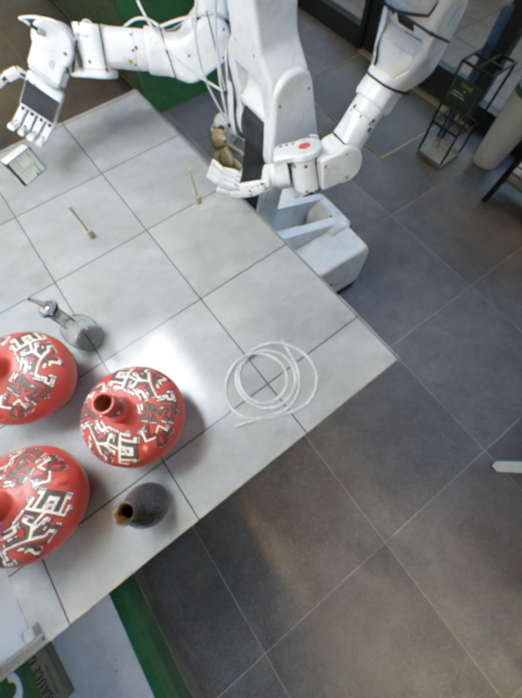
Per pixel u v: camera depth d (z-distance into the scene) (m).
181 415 0.566
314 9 2.509
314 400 0.684
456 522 1.260
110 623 0.962
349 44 2.419
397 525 1.260
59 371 0.585
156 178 0.925
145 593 1.143
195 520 0.605
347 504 1.290
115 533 0.599
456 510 1.276
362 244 1.292
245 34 0.632
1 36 2.528
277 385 0.698
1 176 0.938
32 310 0.774
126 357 0.726
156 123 1.011
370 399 1.442
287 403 0.683
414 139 2.036
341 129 0.717
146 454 0.518
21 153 0.870
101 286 0.796
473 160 1.956
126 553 0.587
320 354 0.722
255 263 0.812
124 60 0.758
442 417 1.408
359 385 0.694
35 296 0.788
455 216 1.811
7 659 0.472
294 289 0.783
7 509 0.465
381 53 0.642
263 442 0.655
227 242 0.838
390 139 2.040
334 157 0.710
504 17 1.423
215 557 1.231
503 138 1.750
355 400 1.442
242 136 0.942
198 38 0.733
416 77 0.640
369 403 1.436
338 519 1.271
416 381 1.469
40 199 0.903
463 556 1.219
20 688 0.584
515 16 1.622
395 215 1.820
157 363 0.720
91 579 0.574
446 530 1.251
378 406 1.431
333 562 1.219
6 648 0.500
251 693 1.087
